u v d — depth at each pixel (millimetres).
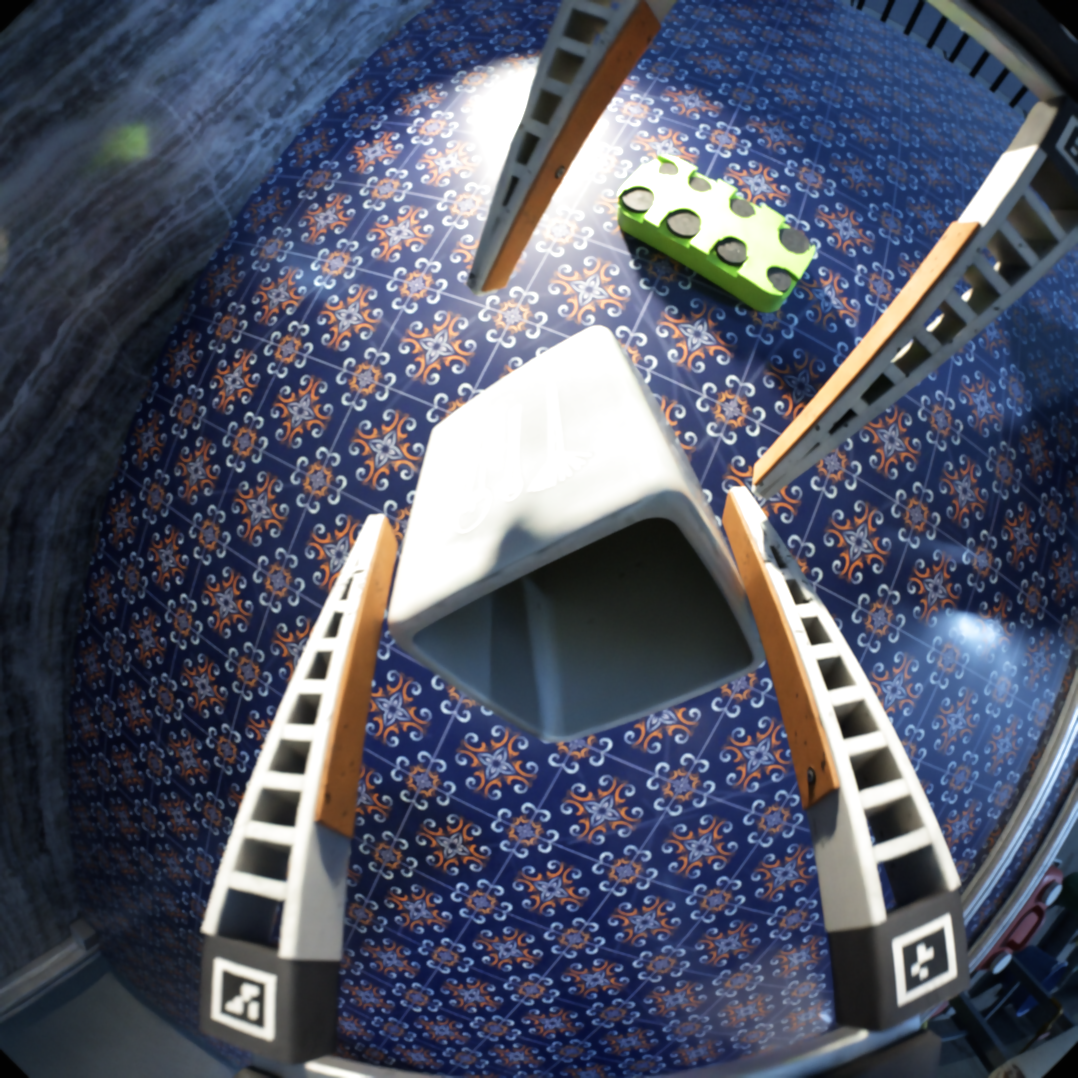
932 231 285
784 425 301
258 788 80
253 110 287
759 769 297
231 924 63
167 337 358
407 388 329
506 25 333
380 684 326
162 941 356
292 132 345
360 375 333
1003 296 61
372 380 332
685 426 308
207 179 297
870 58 287
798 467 104
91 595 363
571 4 62
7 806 267
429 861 320
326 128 348
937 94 277
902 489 290
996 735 271
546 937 309
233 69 234
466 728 319
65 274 221
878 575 291
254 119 295
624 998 300
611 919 304
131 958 366
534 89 78
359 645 109
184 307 357
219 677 342
